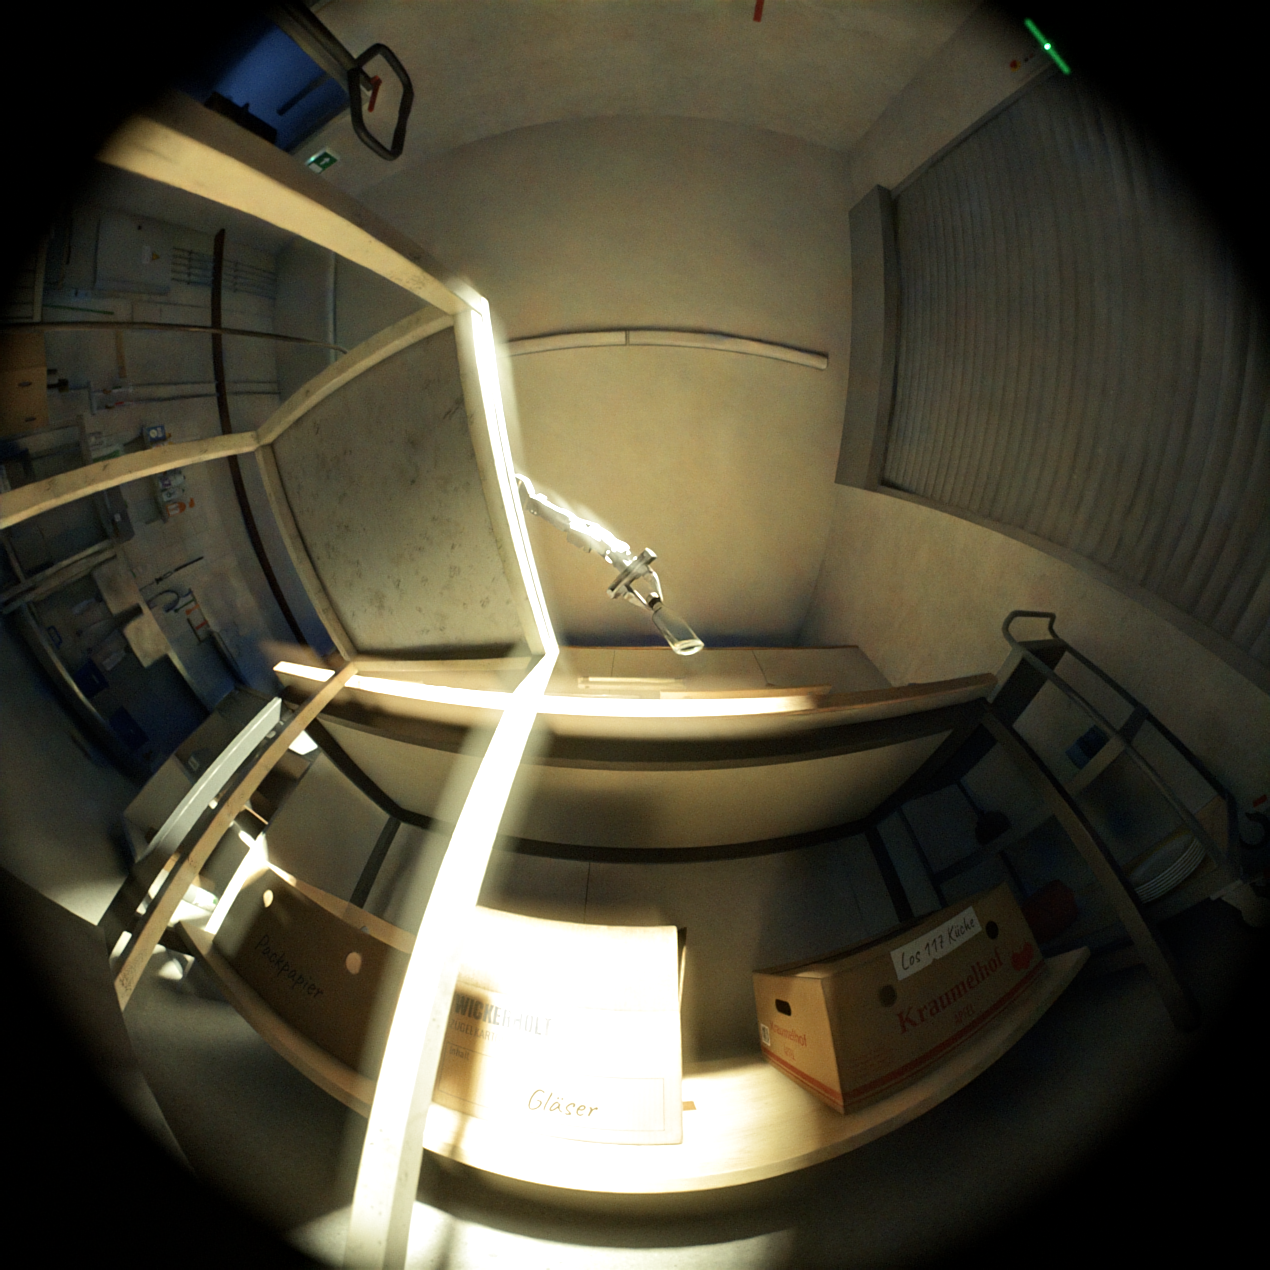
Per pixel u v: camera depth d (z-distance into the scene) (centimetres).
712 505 223.4
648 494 220.3
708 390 177.5
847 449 166.7
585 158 70.5
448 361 21.4
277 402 139.0
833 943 51.0
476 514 30.7
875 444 140.6
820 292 125.9
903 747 53.2
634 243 117.5
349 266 89.7
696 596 266.7
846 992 19.0
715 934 61.0
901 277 77.5
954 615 107.7
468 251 110.0
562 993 24.6
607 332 150.8
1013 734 33.8
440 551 33.0
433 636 40.1
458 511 30.4
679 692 121.3
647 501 223.3
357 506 29.0
